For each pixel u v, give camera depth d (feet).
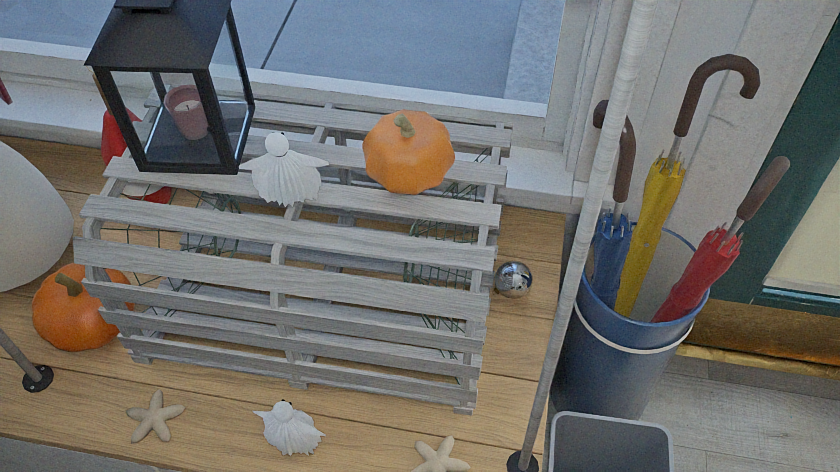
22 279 4.444
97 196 3.613
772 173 3.169
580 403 5.217
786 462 5.395
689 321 4.274
